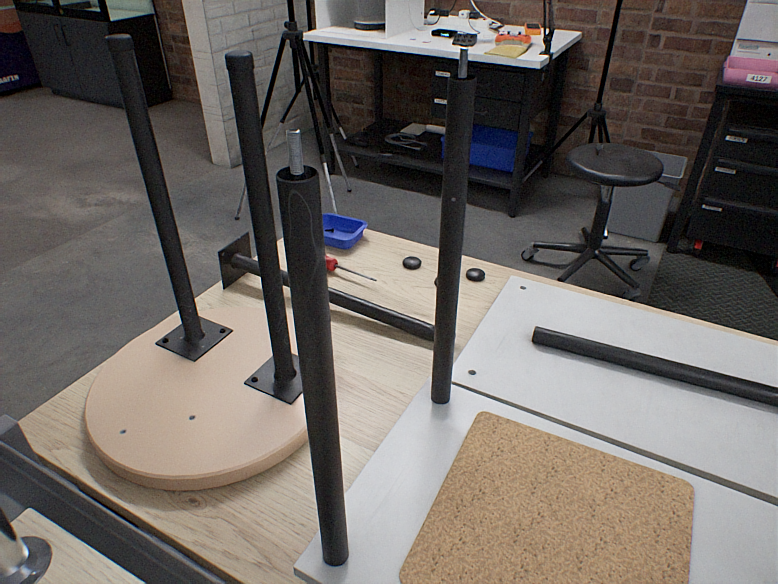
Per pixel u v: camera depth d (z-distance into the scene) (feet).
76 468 2.262
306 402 1.374
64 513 1.804
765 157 7.038
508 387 2.559
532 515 1.910
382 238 3.783
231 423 2.326
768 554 1.805
